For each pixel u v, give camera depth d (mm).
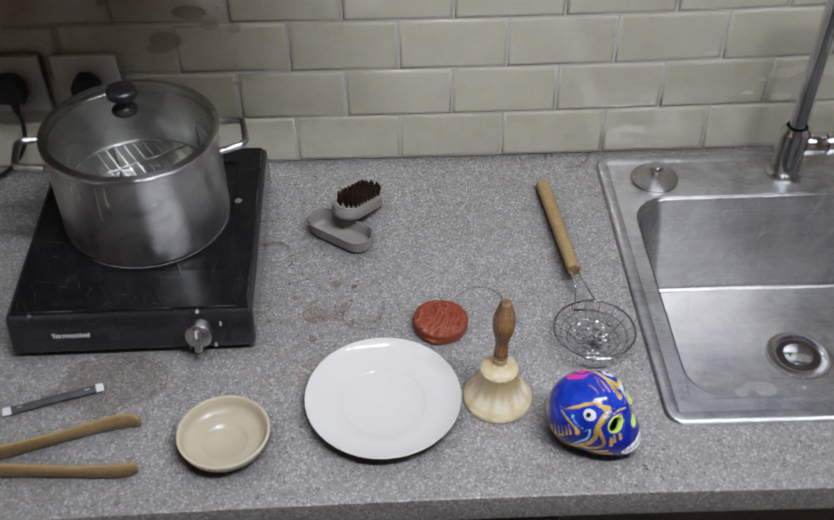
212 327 1312
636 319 1379
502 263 1457
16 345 1316
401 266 1452
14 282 1429
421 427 1238
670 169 1594
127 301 1311
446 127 1592
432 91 1547
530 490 1187
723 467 1211
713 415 1260
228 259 1366
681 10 1481
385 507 1183
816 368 1547
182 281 1336
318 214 1506
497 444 1233
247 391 1291
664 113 1594
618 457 1220
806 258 1639
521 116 1585
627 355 1334
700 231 1596
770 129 1625
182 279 1339
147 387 1296
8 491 1190
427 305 1375
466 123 1589
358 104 1556
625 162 1615
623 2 1467
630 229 1504
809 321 1615
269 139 1591
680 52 1525
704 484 1195
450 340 1343
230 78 1518
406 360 1311
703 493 1192
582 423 1174
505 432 1246
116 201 1279
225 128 1575
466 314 1365
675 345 1344
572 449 1228
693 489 1190
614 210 1532
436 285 1425
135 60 1493
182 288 1327
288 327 1369
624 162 1615
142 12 1444
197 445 1220
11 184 1579
